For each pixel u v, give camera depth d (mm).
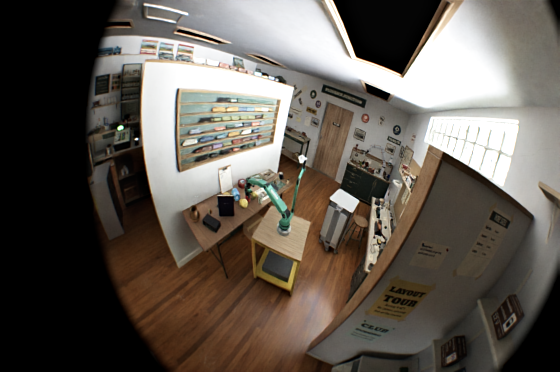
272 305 1255
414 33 662
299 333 1051
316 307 1441
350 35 1074
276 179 2443
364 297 471
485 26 260
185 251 1002
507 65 286
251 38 1845
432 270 378
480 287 293
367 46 1157
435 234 365
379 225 2103
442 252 359
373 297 467
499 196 267
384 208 2799
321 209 3469
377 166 4541
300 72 4826
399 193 2887
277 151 2855
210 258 1311
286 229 1494
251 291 1285
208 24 1199
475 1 212
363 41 1093
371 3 593
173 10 541
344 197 2528
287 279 1503
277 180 2446
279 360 666
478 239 305
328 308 1470
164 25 785
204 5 705
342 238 2547
